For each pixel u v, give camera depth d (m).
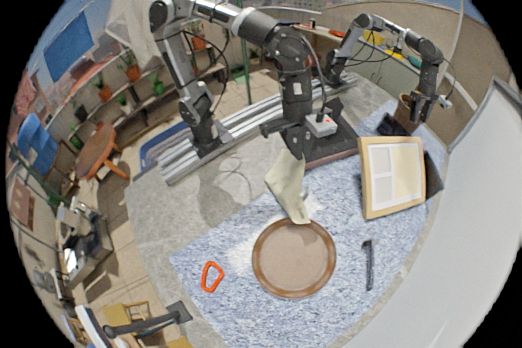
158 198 0.460
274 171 0.464
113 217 1.096
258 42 0.206
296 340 0.247
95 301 0.558
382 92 0.775
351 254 0.364
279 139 0.571
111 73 1.202
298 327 0.269
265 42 0.207
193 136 0.525
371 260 0.327
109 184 1.289
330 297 0.308
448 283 0.125
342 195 0.455
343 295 0.307
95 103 1.262
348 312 0.277
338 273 0.341
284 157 0.446
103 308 0.399
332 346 0.224
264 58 2.578
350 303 0.291
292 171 0.394
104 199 1.190
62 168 1.182
